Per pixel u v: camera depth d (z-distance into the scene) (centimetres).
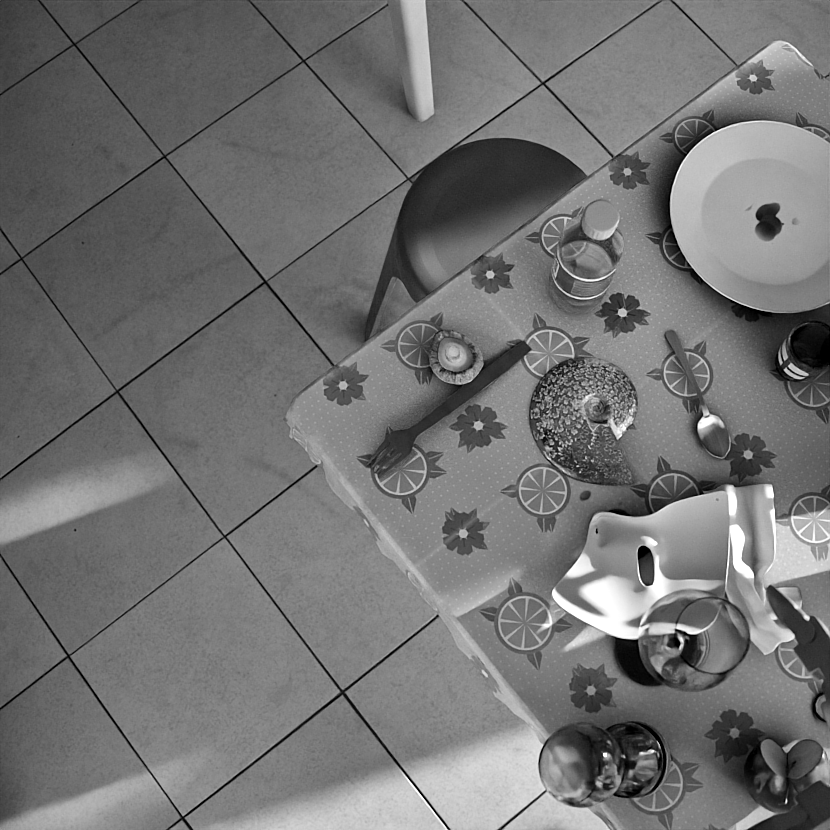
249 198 193.1
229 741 168.4
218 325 186.7
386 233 191.0
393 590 174.5
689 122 112.7
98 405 183.3
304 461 180.3
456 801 165.7
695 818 94.4
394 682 170.7
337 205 192.5
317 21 202.8
